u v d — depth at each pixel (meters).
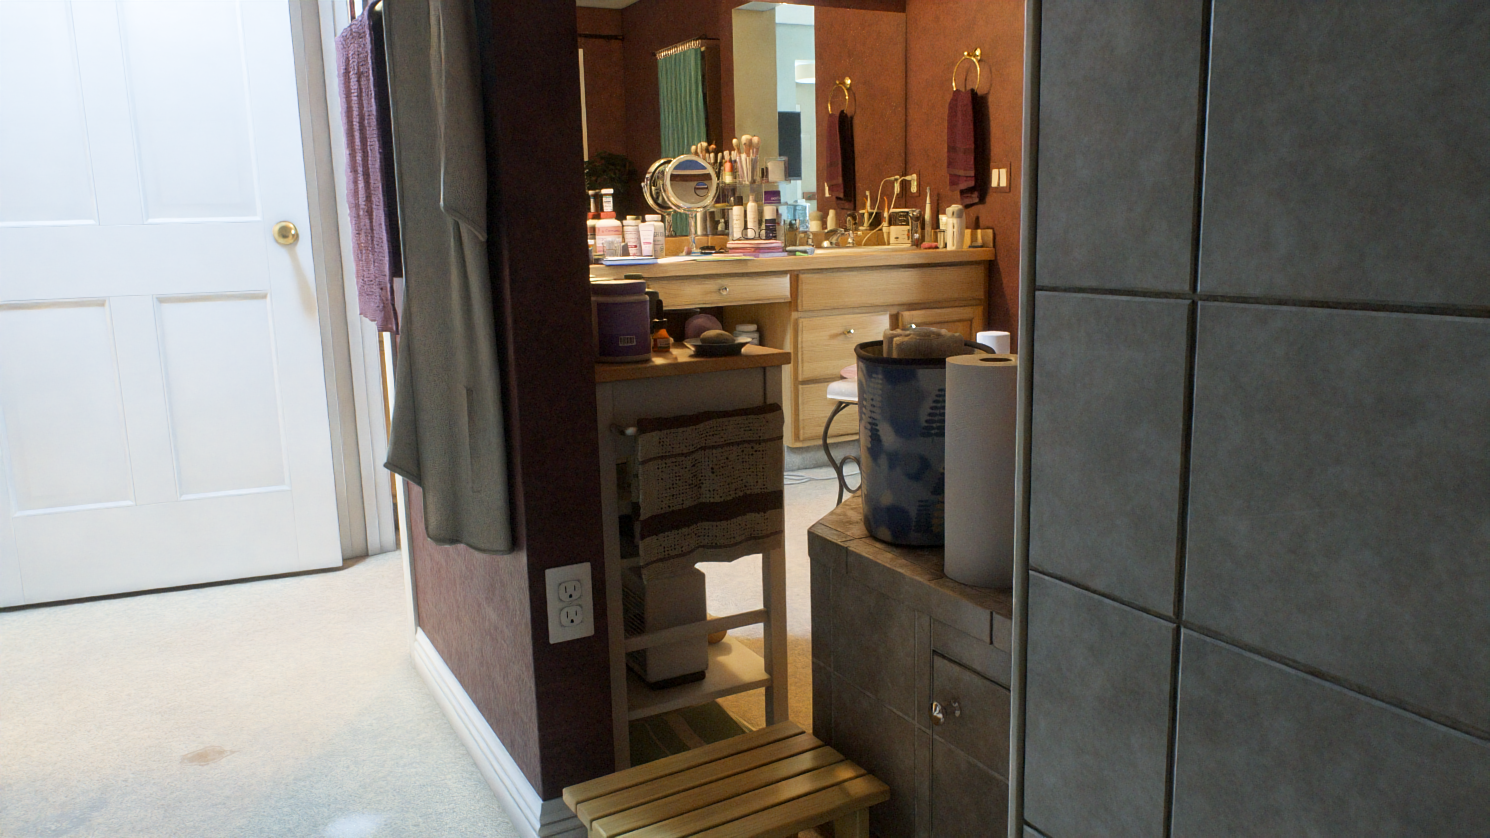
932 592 1.397
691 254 4.176
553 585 1.611
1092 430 0.549
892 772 1.533
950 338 1.511
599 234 4.143
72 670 2.458
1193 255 0.485
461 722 2.054
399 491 2.363
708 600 2.804
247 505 3.006
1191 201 0.482
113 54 2.728
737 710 2.170
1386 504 0.420
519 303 1.530
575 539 1.622
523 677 1.680
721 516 1.736
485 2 1.474
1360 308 0.422
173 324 2.874
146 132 2.784
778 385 1.835
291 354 2.982
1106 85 0.517
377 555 3.267
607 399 1.694
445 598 2.128
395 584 2.995
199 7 2.776
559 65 1.506
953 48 4.495
